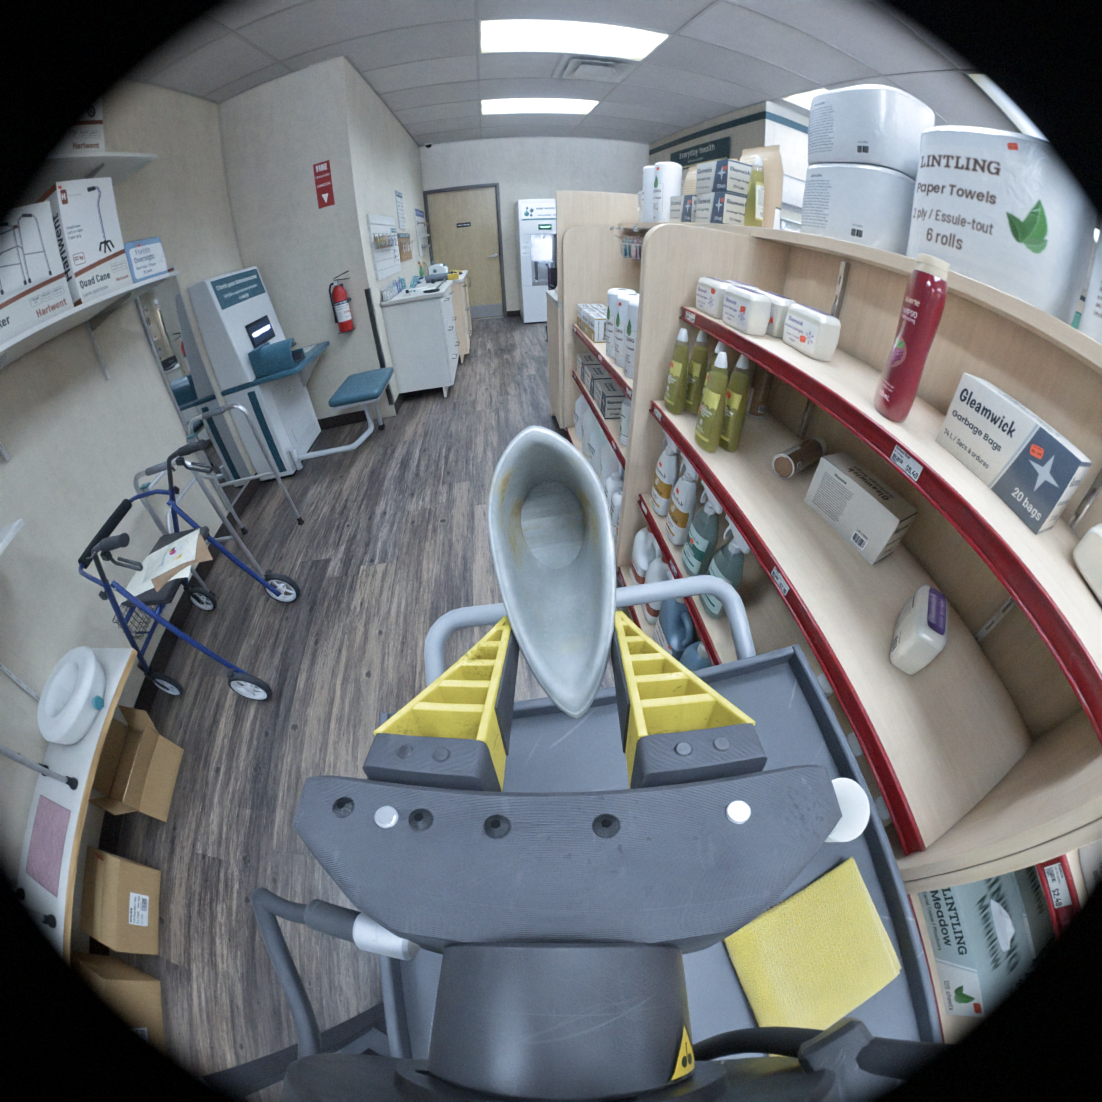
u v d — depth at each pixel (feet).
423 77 5.171
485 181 13.232
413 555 5.948
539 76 5.881
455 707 0.369
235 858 2.595
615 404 5.379
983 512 0.909
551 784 1.158
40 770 1.211
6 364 1.251
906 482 2.053
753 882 0.177
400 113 7.294
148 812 2.423
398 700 4.226
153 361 4.034
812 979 0.555
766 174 2.565
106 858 1.624
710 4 2.123
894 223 1.390
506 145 12.075
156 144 2.183
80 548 2.822
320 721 3.958
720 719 0.351
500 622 0.520
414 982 0.660
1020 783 0.692
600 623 0.490
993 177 0.542
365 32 2.668
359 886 0.187
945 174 0.790
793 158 6.781
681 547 3.710
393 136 7.667
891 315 1.812
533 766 1.205
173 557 3.389
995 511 0.915
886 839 0.795
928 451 1.203
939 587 1.836
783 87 4.473
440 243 15.194
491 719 0.357
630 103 7.684
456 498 6.964
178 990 1.162
